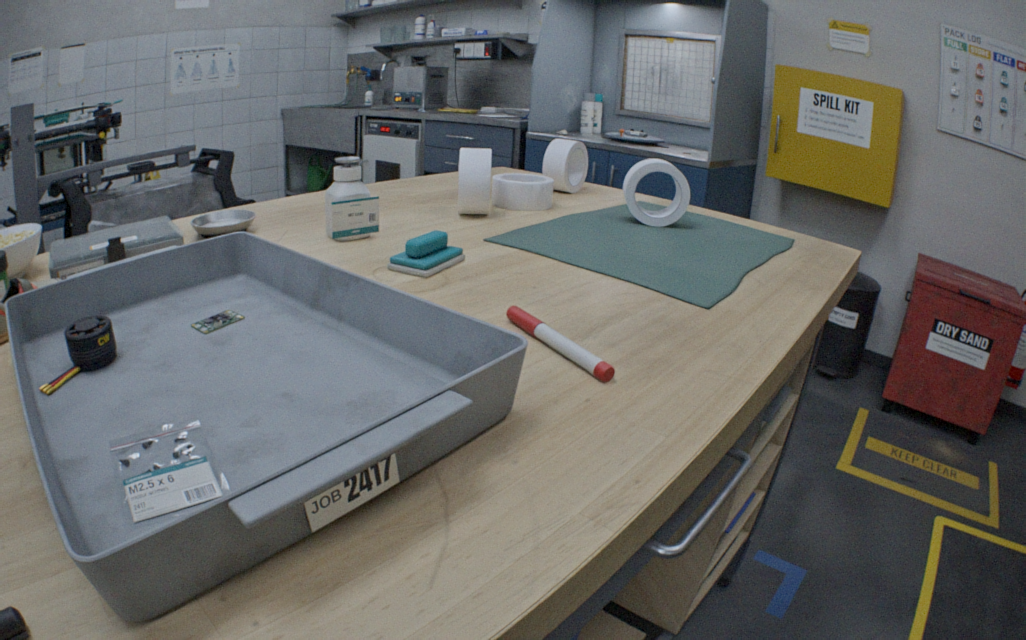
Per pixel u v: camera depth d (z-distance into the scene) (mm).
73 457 271
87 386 350
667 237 856
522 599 235
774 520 1432
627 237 838
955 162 1869
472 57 3336
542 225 868
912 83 1913
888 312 2281
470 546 267
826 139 2064
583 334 513
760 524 1421
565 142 1115
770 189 2572
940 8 1674
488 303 571
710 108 2524
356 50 4454
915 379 1833
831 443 1786
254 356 427
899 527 1326
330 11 4271
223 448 312
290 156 4489
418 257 640
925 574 1116
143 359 402
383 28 4159
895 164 1891
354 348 454
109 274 463
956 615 935
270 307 521
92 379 361
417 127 3220
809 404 2049
